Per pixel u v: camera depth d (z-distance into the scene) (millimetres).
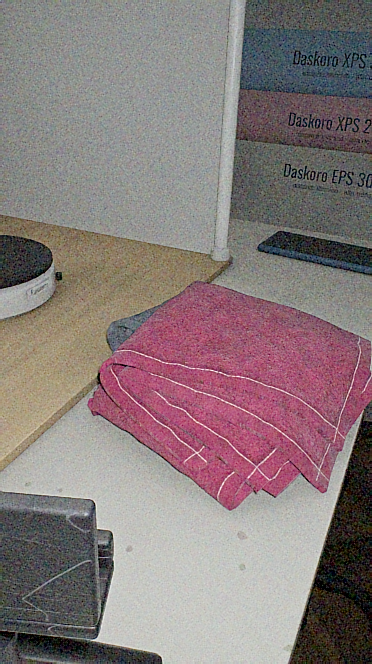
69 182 699
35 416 374
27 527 140
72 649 203
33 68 655
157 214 665
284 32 1399
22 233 706
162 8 566
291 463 337
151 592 270
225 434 332
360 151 1395
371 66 1344
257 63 1449
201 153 611
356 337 413
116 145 651
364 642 1032
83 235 708
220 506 321
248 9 1440
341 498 1355
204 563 286
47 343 462
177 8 560
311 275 640
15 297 489
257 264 664
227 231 635
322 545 299
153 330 379
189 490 331
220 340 378
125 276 594
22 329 482
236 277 626
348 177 1396
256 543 298
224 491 315
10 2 633
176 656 242
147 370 360
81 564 144
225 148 591
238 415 337
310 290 601
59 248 663
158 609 262
